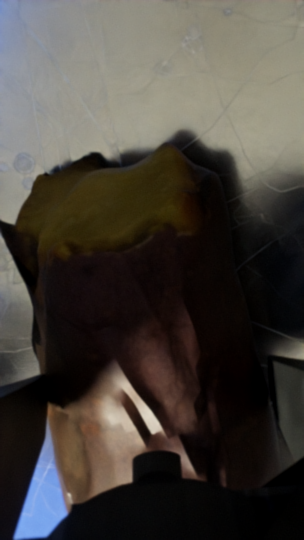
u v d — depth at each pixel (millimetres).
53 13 297
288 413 264
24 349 323
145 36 295
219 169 301
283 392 266
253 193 302
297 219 302
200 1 290
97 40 297
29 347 323
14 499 248
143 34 295
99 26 296
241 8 289
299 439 256
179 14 292
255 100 295
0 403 239
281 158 298
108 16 295
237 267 308
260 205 302
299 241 303
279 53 291
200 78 296
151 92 299
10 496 245
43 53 300
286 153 297
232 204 303
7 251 316
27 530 339
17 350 324
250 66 293
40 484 334
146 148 303
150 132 301
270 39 290
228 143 299
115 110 301
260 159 299
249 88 294
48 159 308
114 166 305
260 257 306
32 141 307
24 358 324
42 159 308
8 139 308
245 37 291
